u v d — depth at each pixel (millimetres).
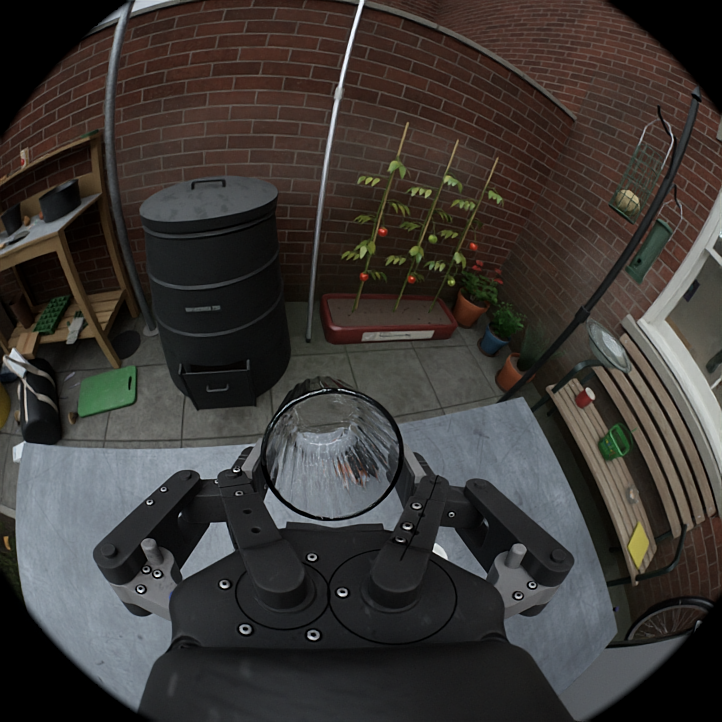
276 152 1025
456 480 472
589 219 1224
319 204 1098
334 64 741
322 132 1009
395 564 51
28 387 582
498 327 1720
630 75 447
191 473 87
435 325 1760
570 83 899
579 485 1311
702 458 568
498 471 502
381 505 415
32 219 512
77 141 434
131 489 305
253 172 1067
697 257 620
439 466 486
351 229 1488
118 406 971
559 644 234
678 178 557
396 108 978
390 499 425
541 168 1358
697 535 451
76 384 942
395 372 1587
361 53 715
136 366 1160
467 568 359
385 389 1490
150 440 958
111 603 160
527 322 1853
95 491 270
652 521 797
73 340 832
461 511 95
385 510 410
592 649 201
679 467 679
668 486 762
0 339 534
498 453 531
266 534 59
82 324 899
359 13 508
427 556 54
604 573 887
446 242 1730
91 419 884
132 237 1040
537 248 1671
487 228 1705
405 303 1878
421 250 1429
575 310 1451
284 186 1177
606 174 1004
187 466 369
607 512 1130
